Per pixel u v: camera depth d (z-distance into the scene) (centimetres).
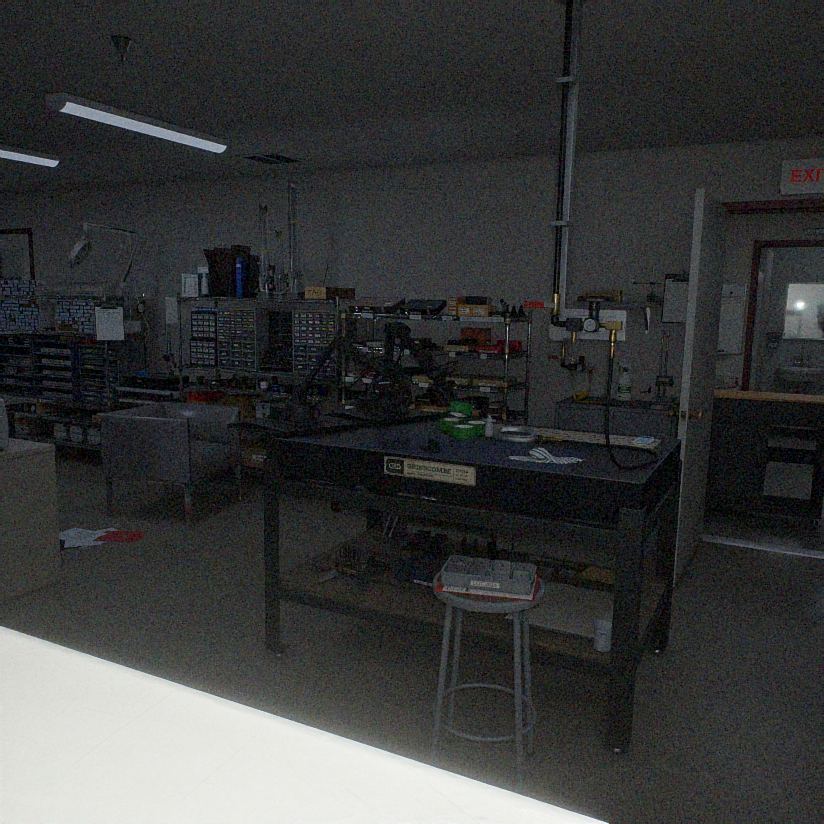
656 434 460.2
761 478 537.8
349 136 465.6
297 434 318.5
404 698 294.0
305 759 14.6
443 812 13.1
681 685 308.1
